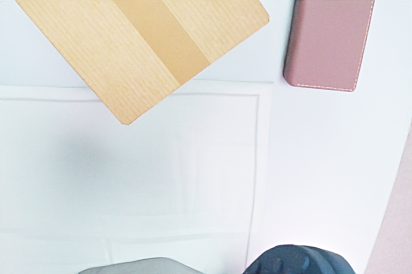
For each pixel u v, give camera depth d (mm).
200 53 217
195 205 381
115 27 209
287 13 309
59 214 382
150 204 380
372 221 399
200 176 368
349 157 366
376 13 310
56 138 348
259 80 332
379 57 326
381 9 309
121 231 392
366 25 297
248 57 324
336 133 355
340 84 317
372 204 390
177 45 214
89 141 350
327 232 402
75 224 387
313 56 306
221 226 393
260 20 210
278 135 354
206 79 331
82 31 209
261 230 397
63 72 324
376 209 393
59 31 209
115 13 206
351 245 412
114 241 397
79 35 210
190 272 405
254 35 316
